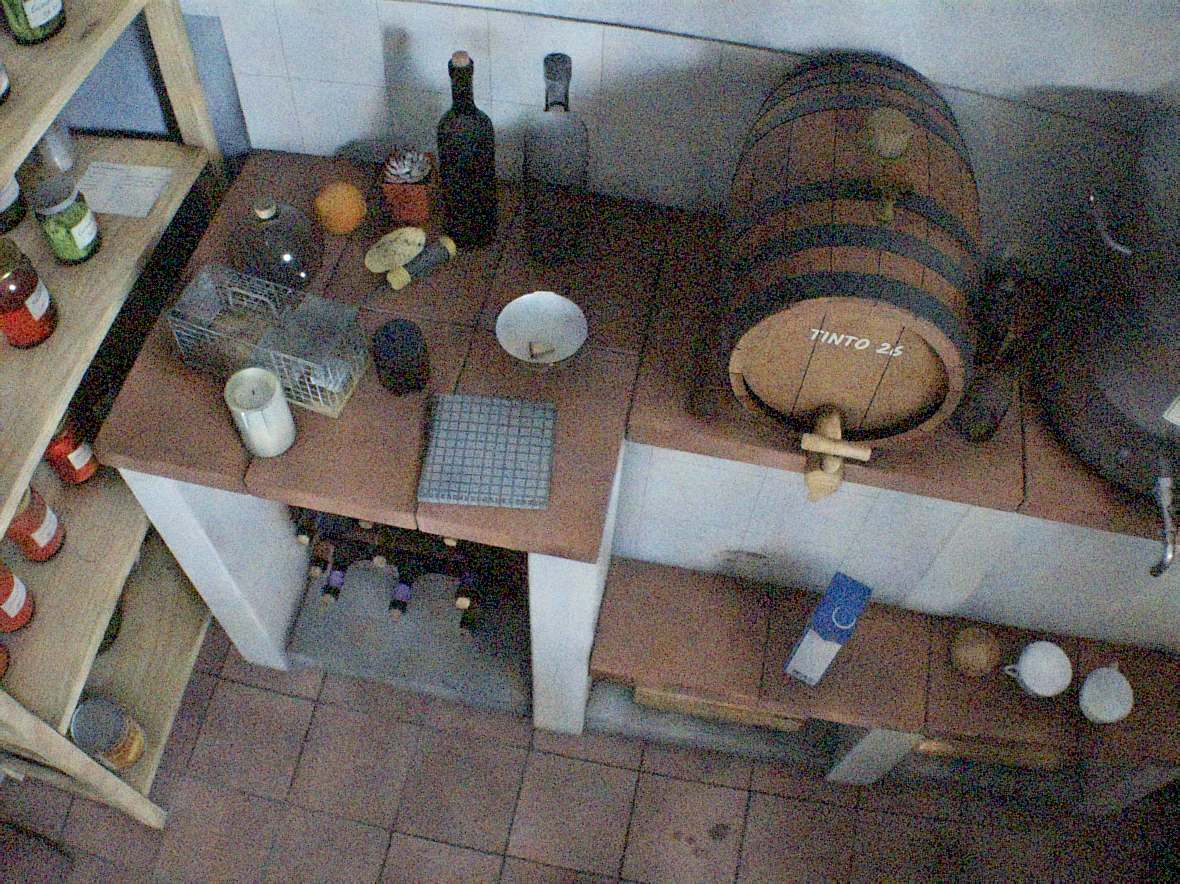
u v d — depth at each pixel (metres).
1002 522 1.311
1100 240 1.160
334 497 1.214
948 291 0.994
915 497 1.308
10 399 1.228
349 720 1.879
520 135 1.423
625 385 1.311
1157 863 1.738
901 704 1.488
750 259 1.055
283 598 1.824
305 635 1.902
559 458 1.251
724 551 1.529
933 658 1.527
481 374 1.314
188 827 1.754
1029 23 1.099
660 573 1.594
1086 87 1.151
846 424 1.160
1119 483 1.238
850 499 1.343
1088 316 1.170
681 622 1.552
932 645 1.539
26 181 1.445
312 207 1.402
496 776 1.833
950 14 1.120
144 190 1.430
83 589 1.459
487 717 1.892
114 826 1.744
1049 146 1.235
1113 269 1.103
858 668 1.518
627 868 1.750
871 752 1.662
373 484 1.225
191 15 1.334
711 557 1.553
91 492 1.547
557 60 1.162
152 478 1.317
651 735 1.852
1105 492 1.247
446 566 1.988
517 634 1.918
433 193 1.451
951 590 1.492
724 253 1.125
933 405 1.098
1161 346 1.059
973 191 1.109
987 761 1.799
